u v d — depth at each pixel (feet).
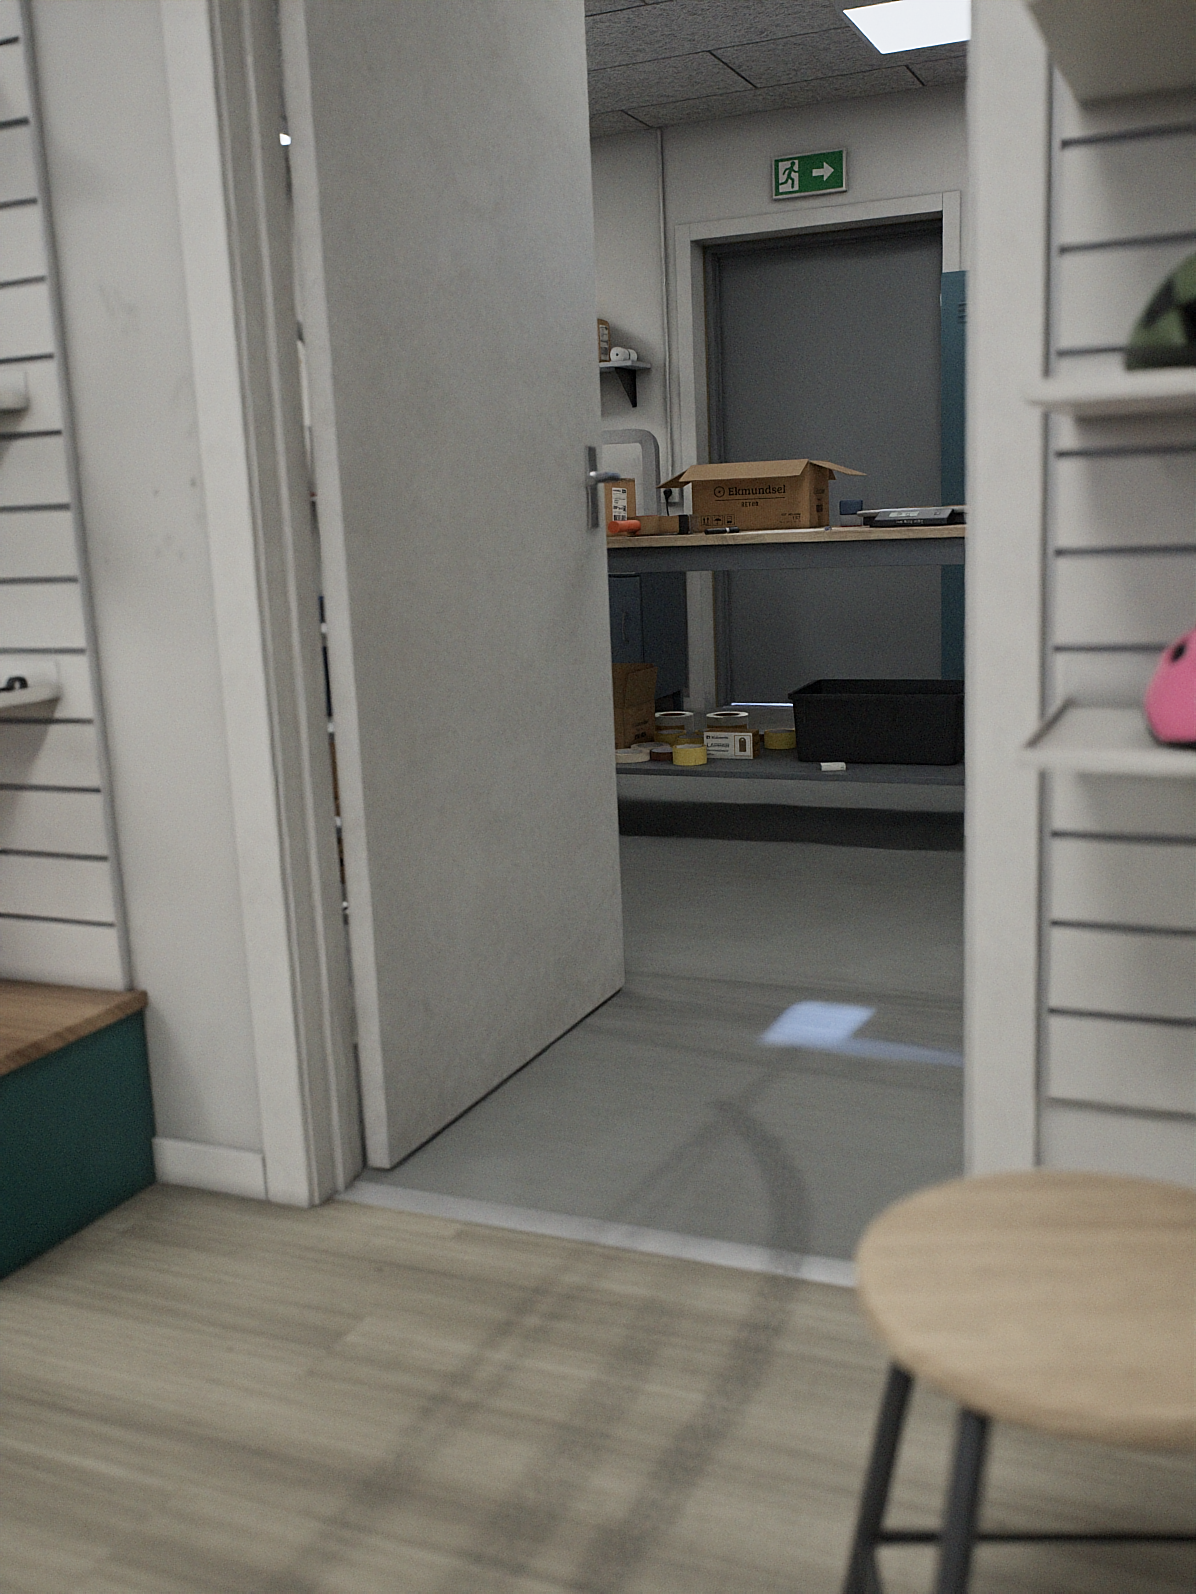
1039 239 4.992
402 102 7.133
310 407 6.750
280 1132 7.035
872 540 12.862
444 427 7.607
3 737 7.239
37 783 7.207
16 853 7.393
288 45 6.455
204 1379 5.690
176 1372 5.746
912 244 21.480
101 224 6.528
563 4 8.676
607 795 9.683
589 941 9.505
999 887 5.455
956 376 19.155
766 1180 7.147
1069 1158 5.585
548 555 8.760
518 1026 8.626
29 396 6.785
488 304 7.983
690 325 22.095
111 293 6.575
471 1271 6.412
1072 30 4.059
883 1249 3.388
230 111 6.203
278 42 17.132
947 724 13.638
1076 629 5.160
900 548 12.779
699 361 22.410
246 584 6.528
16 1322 6.161
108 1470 5.166
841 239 21.746
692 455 22.457
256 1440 5.298
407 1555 4.678
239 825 6.791
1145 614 5.061
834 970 10.271
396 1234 6.772
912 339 21.727
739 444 23.046
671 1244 6.550
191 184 6.260
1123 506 5.025
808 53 18.455
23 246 6.641
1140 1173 5.489
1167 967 5.251
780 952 10.733
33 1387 5.687
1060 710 4.983
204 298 6.339
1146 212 4.831
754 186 21.385
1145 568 5.034
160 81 6.275
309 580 6.836
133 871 7.151
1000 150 4.988
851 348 22.098
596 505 9.319
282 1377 5.681
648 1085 8.381
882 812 15.310
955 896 12.013
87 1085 6.948
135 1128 7.259
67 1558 4.733
